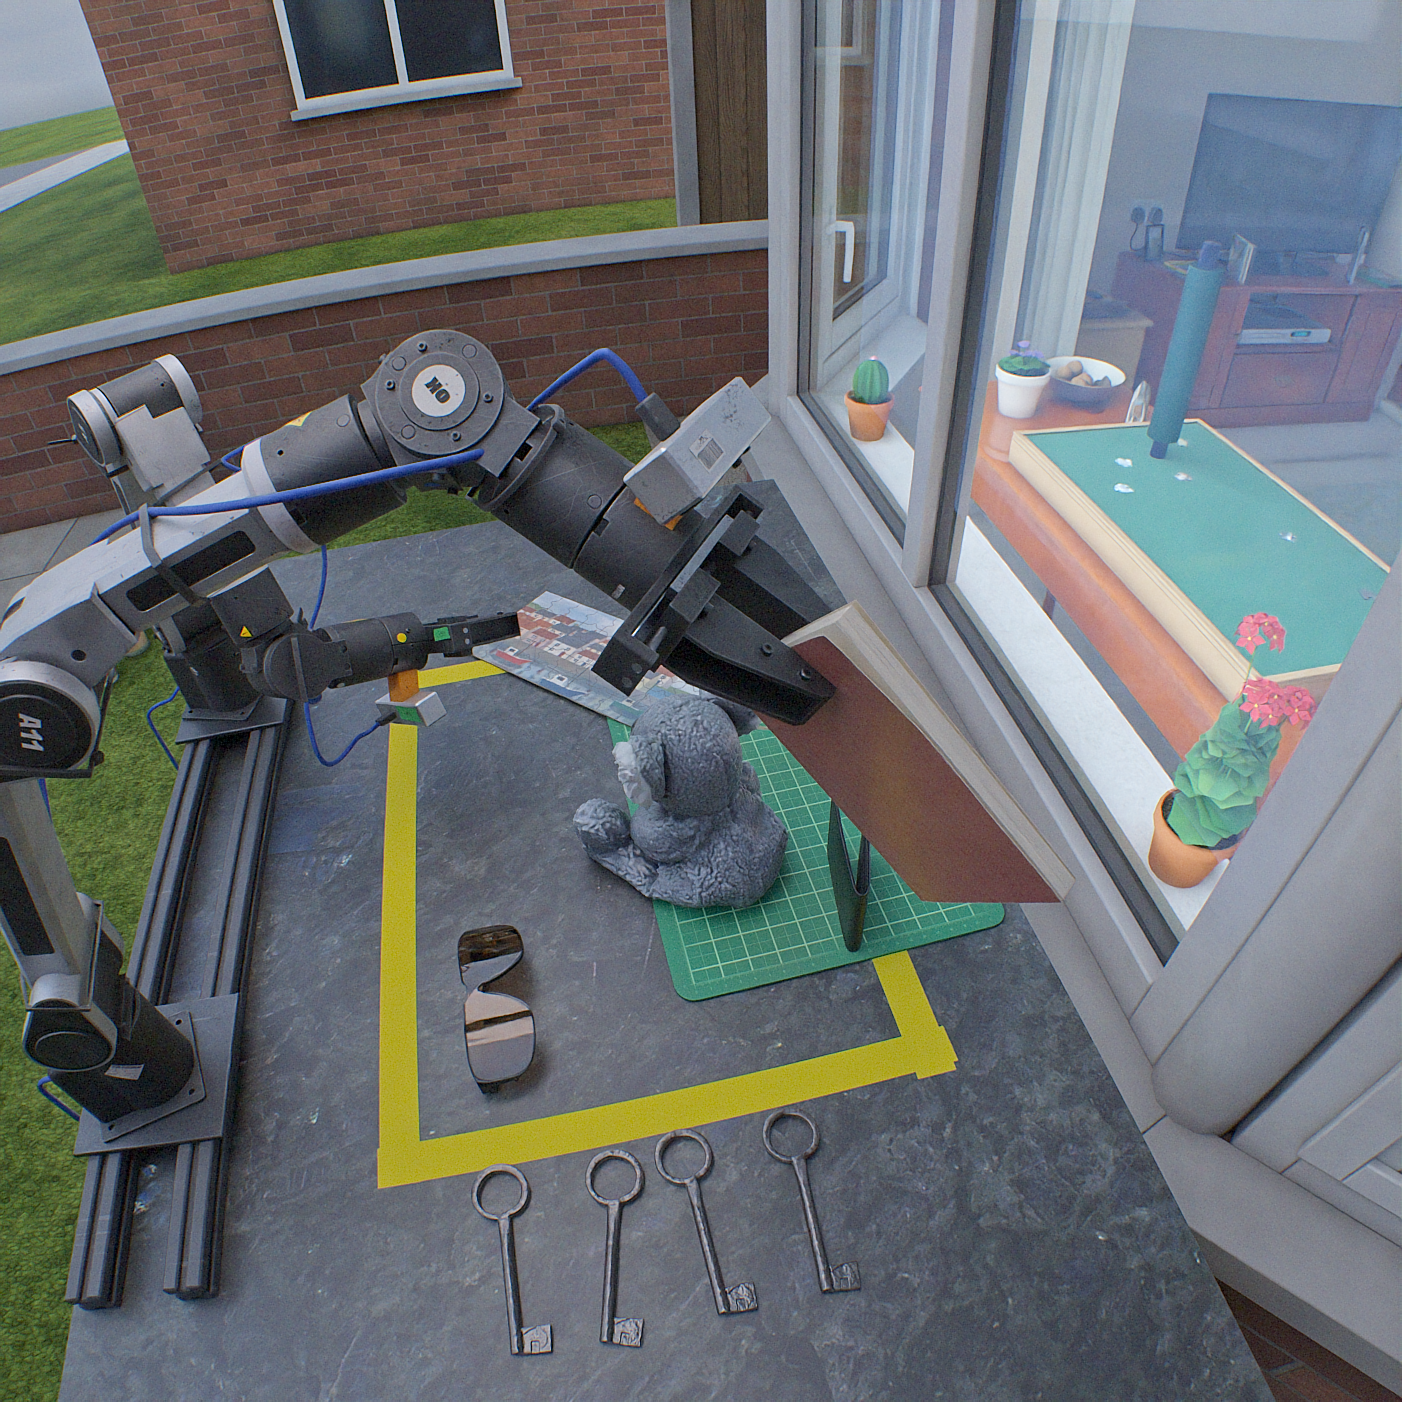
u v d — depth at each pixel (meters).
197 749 0.938
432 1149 0.641
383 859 0.849
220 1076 0.648
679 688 1.000
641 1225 0.597
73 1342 0.529
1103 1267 0.554
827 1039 0.696
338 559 1.255
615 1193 0.615
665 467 0.333
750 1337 0.540
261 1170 0.628
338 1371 0.525
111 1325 0.539
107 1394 0.506
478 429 0.376
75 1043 0.530
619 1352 0.536
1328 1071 0.636
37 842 0.462
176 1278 0.540
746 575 0.421
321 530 0.394
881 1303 0.551
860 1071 0.674
